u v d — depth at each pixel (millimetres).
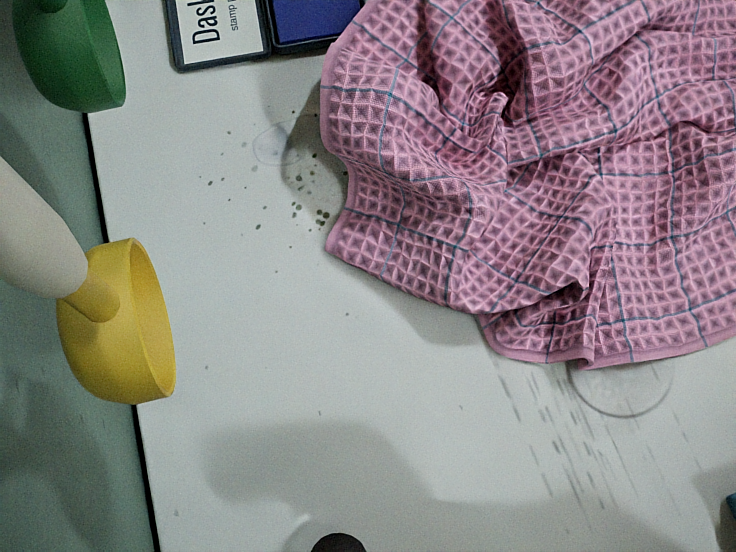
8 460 339
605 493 518
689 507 516
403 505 516
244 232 560
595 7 547
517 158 545
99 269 320
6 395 352
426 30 567
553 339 536
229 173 571
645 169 566
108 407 493
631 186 564
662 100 569
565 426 528
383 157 508
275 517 515
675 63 572
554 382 535
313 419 530
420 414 530
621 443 526
